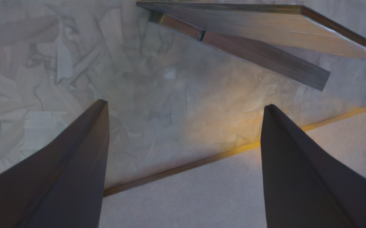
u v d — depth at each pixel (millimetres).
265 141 98
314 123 379
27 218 55
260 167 357
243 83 338
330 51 146
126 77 298
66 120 292
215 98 332
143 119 314
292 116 368
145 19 290
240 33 203
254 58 296
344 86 380
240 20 157
